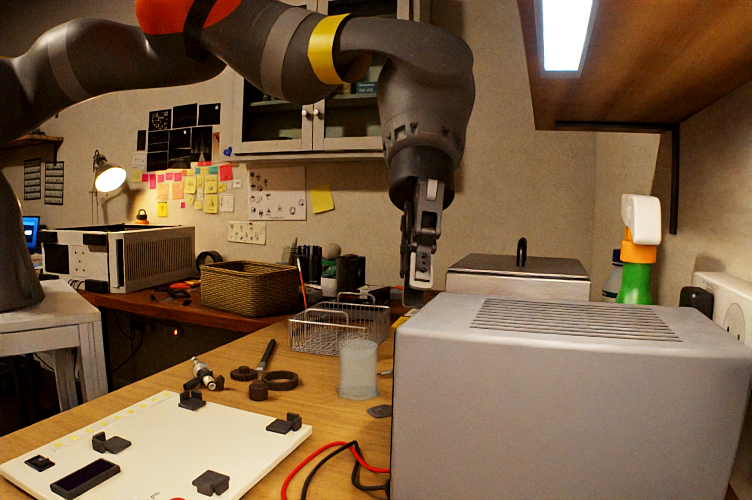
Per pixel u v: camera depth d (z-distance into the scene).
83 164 2.363
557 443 0.230
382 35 0.559
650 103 0.444
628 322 0.262
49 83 0.643
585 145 1.555
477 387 0.242
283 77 0.620
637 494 0.217
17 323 0.619
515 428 0.237
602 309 0.298
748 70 0.293
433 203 0.469
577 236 1.588
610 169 1.172
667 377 0.210
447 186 0.527
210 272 1.356
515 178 1.644
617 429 0.219
